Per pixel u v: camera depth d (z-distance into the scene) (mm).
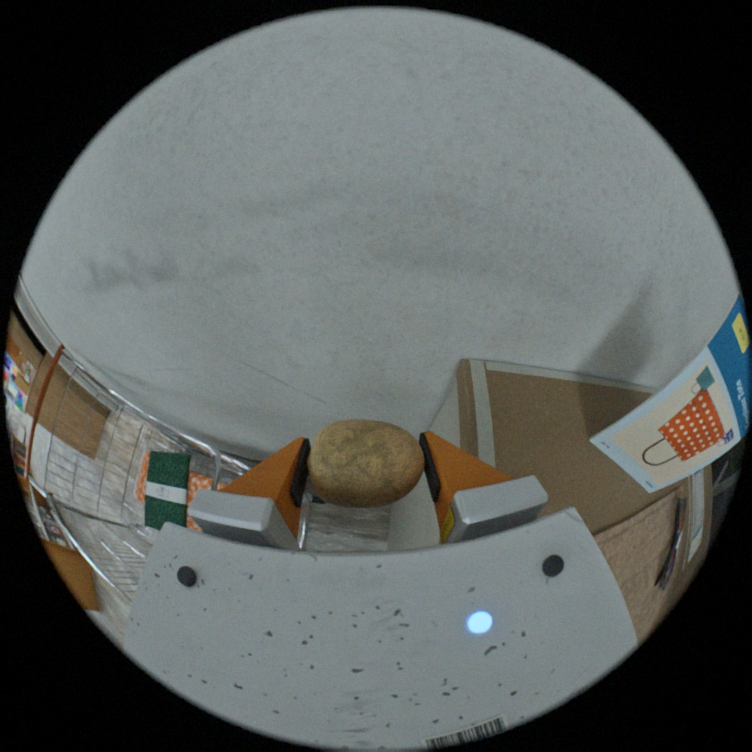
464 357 226
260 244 138
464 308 174
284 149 81
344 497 79
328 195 110
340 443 82
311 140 78
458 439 222
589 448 166
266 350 249
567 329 170
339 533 940
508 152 71
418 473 86
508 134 61
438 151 81
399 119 67
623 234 79
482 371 212
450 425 257
